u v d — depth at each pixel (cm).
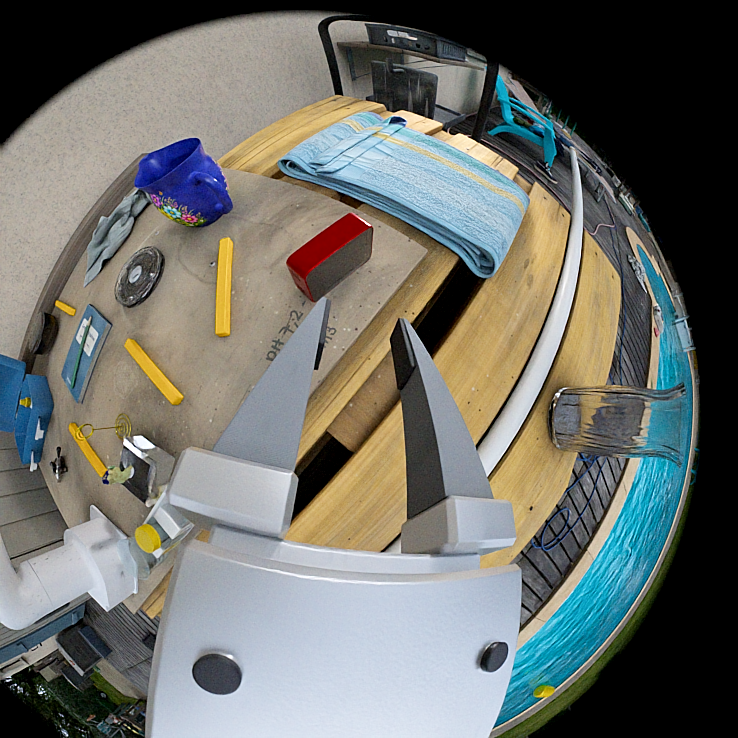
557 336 18.7
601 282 15.2
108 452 30.9
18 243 18.6
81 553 23.1
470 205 18.6
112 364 30.6
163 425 28.3
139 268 28.0
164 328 28.3
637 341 47.3
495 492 21.9
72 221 28.5
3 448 34.8
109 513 31.4
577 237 15.2
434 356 23.7
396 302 24.2
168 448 28.2
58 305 34.5
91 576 22.5
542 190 16.5
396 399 26.5
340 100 24.0
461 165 18.2
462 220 19.0
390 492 24.5
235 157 28.6
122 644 141.2
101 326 30.0
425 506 5.4
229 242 25.4
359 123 20.1
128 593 28.5
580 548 66.3
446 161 18.7
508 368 21.6
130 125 17.9
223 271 25.2
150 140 26.0
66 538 24.9
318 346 7.8
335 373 25.6
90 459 30.4
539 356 19.9
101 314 31.5
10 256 18.6
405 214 22.6
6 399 30.5
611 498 59.7
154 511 22.4
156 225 29.6
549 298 19.4
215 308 26.8
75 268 35.4
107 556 25.6
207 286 27.1
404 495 24.2
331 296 24.1
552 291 19.2
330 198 23.9
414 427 7.1
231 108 29.7
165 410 28.2
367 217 23.1
